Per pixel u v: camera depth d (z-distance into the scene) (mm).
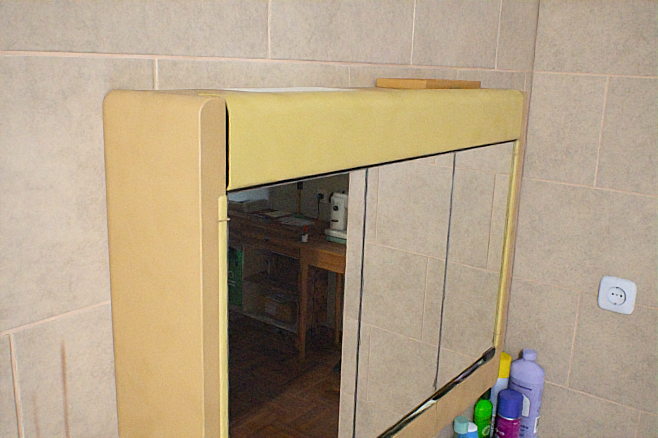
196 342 606
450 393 1092
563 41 1474
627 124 1420
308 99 667
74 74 608
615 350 1517
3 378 601
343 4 914
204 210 575
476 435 1481
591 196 1494
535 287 1614
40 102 586
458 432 1439
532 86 1536
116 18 633
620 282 1475
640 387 1495
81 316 659
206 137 563
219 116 570
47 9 575
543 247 1585
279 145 634
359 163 750
